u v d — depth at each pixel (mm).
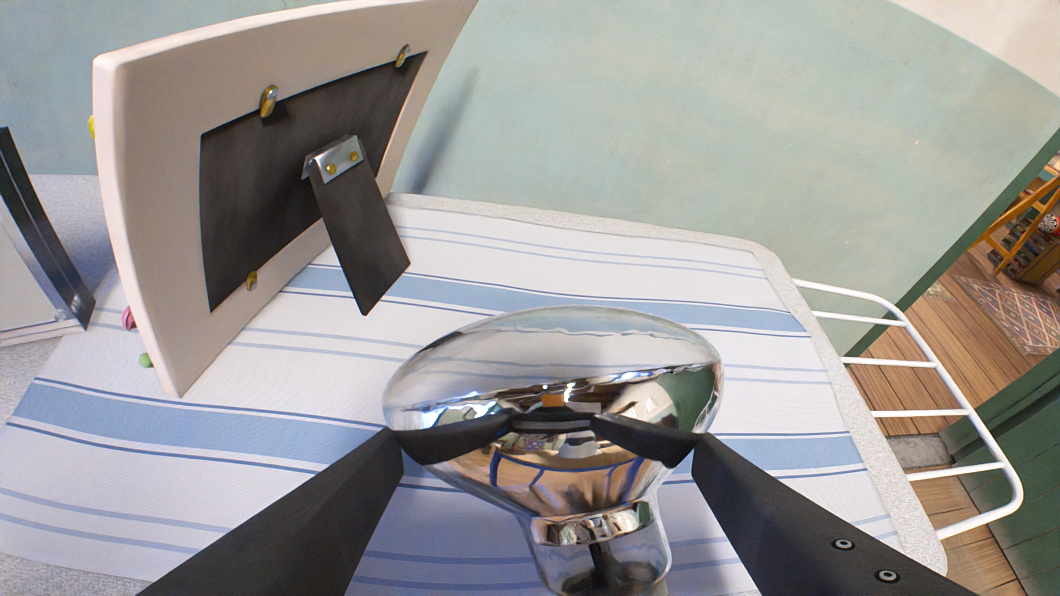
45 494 94
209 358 168
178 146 89
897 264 629
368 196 212
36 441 103
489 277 283
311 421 176
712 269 375
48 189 180
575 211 464
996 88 419
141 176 81
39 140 205
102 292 162
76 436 116
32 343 126
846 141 453
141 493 120
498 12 287
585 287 308
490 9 284
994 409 1489
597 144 407
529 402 81
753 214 514
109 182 73
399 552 153
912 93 415
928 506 1392
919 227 577
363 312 225
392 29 155
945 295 2649
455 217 316
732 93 389
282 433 167
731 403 274
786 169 471
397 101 215
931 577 62
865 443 286
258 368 182
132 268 95
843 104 416
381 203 225
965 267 3182
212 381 167
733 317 336
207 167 108
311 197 194
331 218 187
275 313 206
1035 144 489
